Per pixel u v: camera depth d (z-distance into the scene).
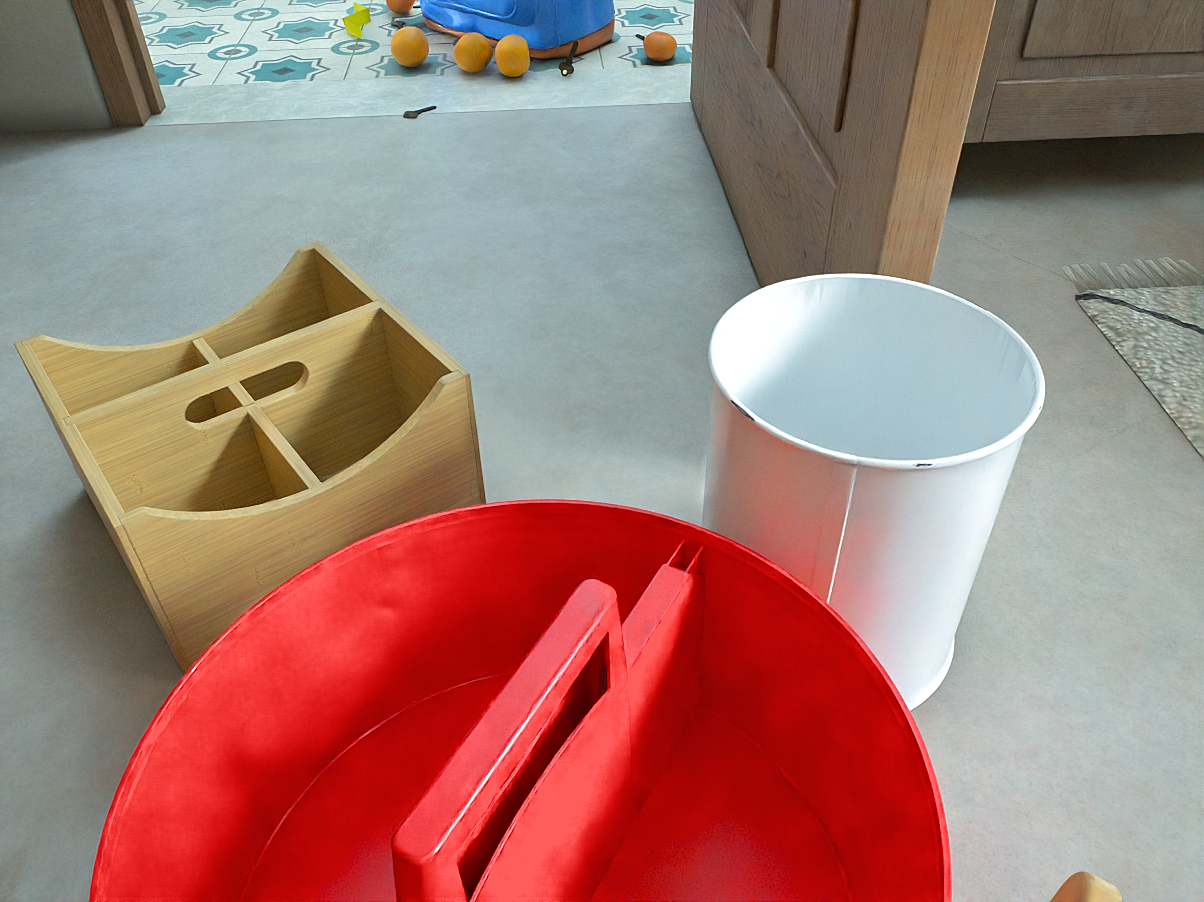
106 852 0.406
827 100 0.741
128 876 0.422
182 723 0.471
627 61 1.537
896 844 0.464
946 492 0.492
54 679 0.652
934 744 0.606
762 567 0.526
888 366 0.640
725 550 0.539
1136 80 1.010
